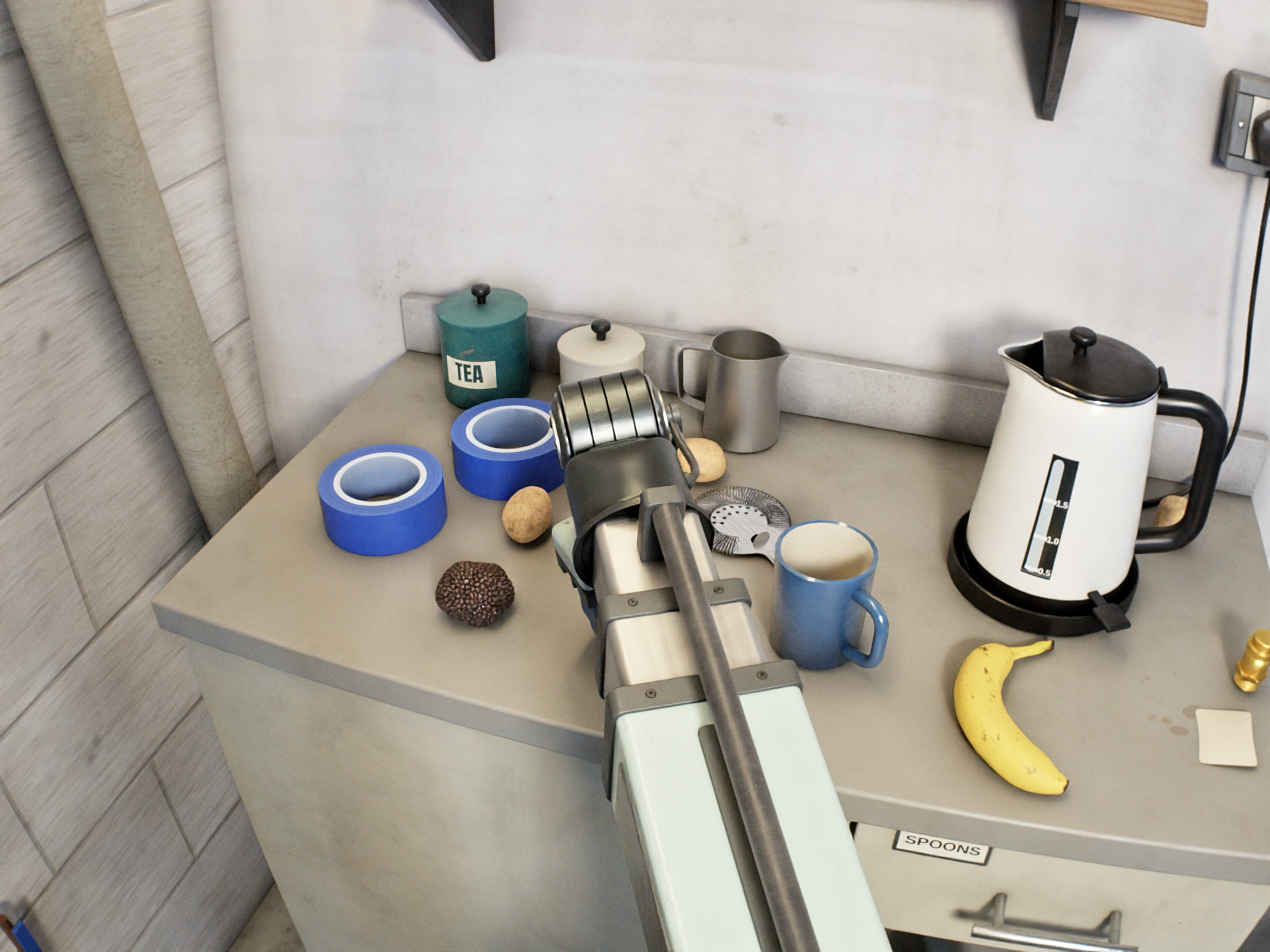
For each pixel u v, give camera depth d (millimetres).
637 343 1138
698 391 1201
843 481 1068
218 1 1149
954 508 1029
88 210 995
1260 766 728
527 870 953
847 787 740
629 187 1124
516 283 1228
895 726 790
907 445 1126
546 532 995
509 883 976
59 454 1072
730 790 472
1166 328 1009
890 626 887
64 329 1048
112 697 1210
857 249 1080
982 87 952
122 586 1210
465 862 981
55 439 1062
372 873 1057
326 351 1371
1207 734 758
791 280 1121
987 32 922
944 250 1050
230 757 1029
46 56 860
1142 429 799
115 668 1211
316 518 1008
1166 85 887
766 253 1115
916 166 1015
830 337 1141
